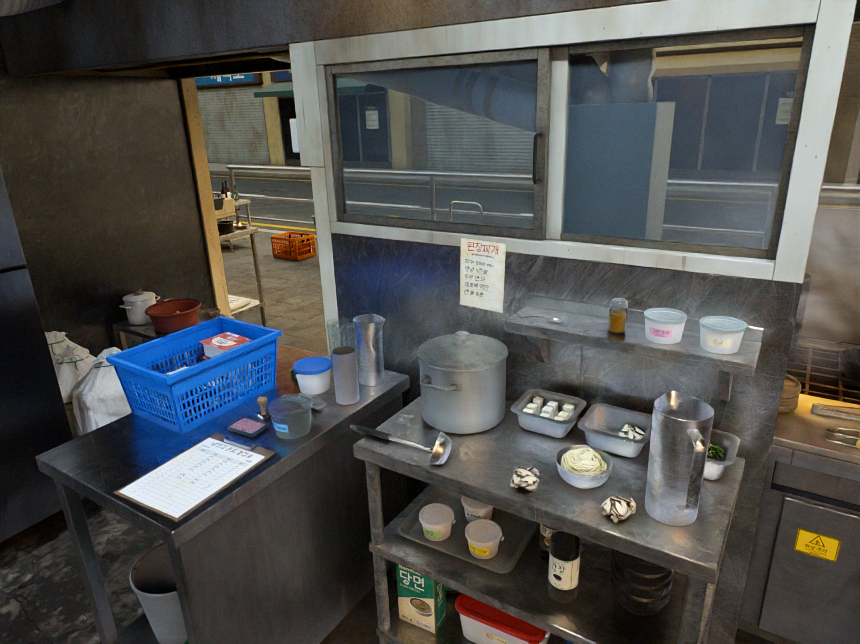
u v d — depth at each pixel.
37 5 2.293
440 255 1.827
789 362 2.131
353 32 1.754
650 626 1.415
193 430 1.680
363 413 1.793
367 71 1.777
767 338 1.399
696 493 1.164
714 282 1.425
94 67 2.497
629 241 1.538
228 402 1.826
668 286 1.486
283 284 6.208
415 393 2.058
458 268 1.806
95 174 3.290
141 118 3.458
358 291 2.057
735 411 1.490
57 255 3.190
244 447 1.568
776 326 1.381
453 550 1.674
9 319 2.251
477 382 1.579
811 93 1.215
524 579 1.568
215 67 3.424
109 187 3.366
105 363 2.666
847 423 1.718
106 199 3.363
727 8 1.247
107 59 2.414
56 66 2.622
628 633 1.399
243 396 1.823
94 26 2.395
